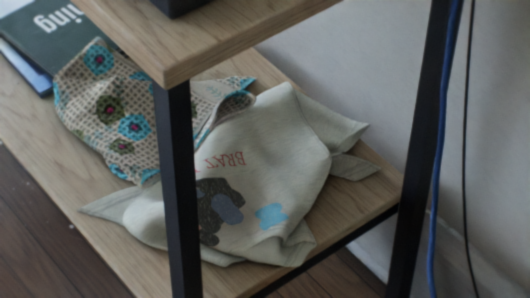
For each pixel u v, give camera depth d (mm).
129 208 1260
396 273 1405
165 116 889
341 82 1424
